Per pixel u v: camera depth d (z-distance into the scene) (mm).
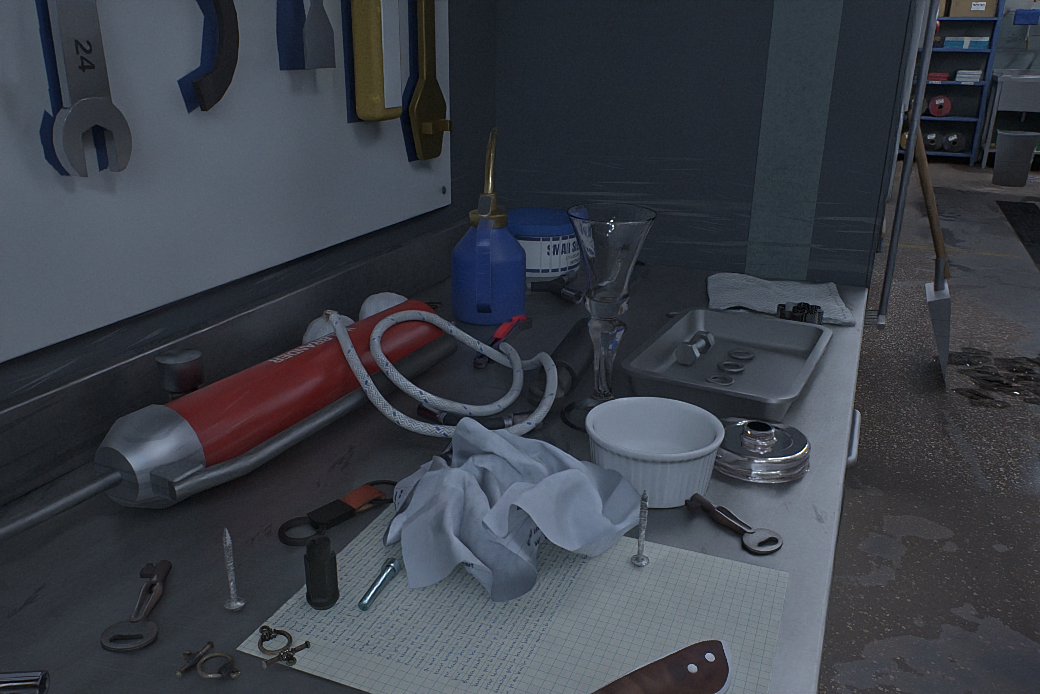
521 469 512
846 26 952
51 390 543
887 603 1896
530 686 381
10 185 505
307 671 388
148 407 517
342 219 828
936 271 3113
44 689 374
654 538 498
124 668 390
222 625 420
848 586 1954
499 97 1139
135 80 578
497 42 1116
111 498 505
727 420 613
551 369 652
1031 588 1956
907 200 6855
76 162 525
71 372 579
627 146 1092
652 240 1118
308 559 420
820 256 1041
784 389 708
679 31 1023
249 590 446
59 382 555
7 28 490
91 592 443
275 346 746
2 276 509
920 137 2997
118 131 551
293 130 740
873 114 969
